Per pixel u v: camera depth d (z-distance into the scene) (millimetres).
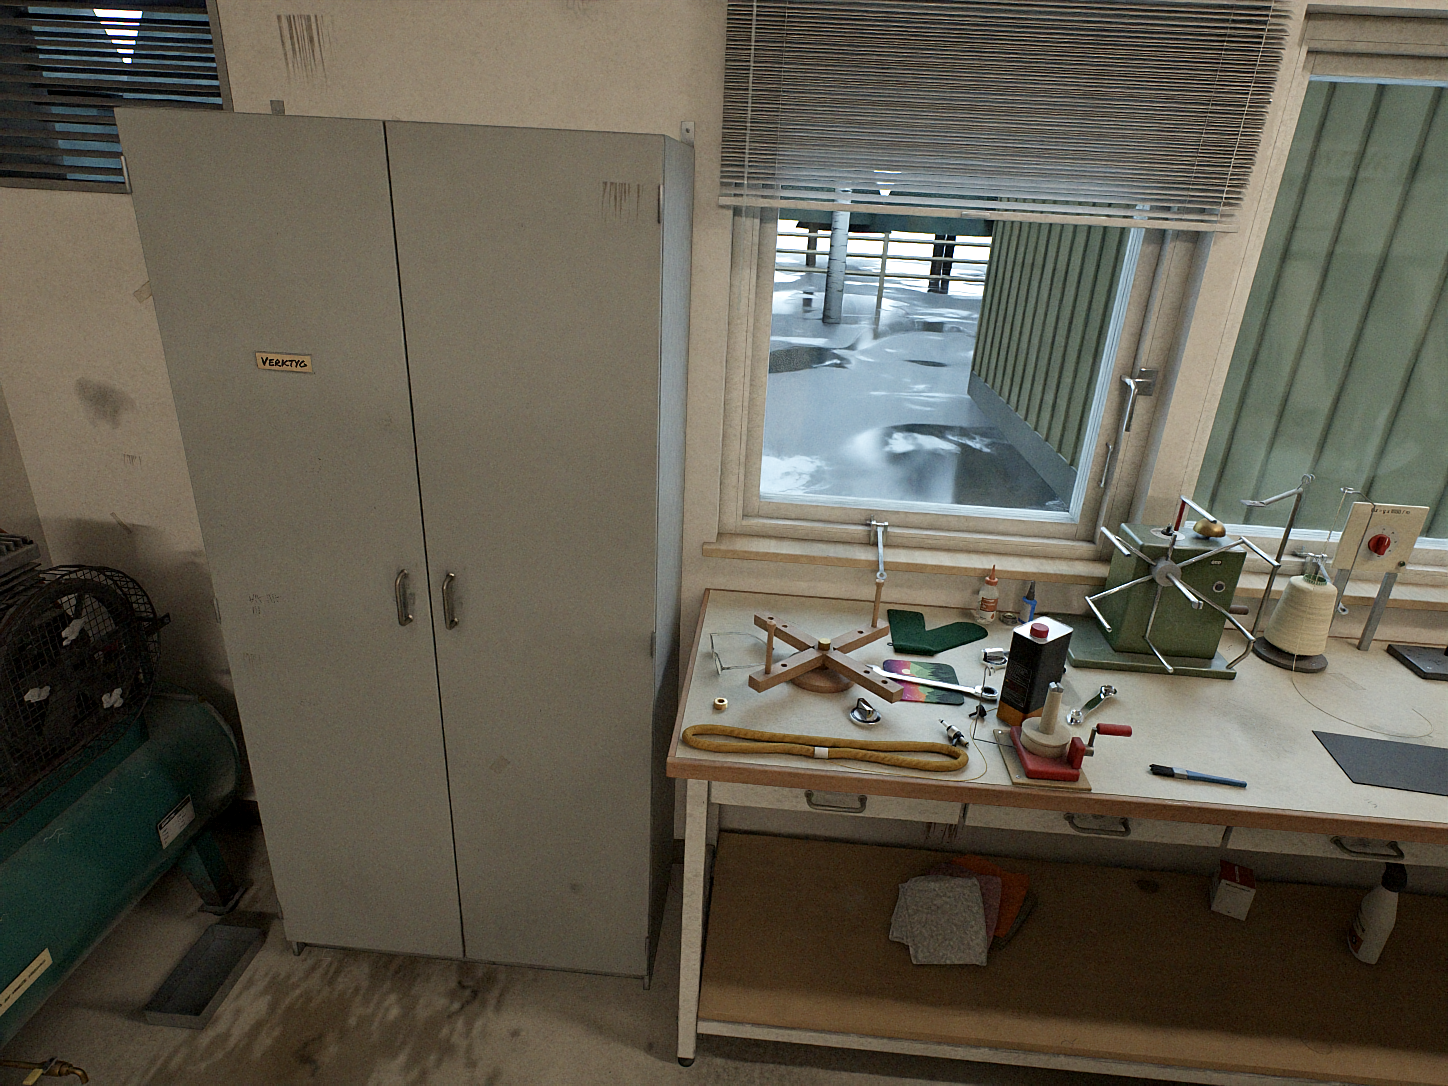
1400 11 1577
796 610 2008
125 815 1830
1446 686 1829
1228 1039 1820
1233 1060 1775
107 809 1803
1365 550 1874
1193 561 1726
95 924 1737
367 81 1720
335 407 1513
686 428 1953
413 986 2028
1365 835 1411
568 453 1516
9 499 2075
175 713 2057
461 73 1702
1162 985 1939
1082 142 1642
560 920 1955
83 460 2093
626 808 1815
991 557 2058
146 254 1432
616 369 1451
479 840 1879
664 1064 1879
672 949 2164
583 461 1519
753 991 1870
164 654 2300
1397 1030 1861
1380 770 1528
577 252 1381
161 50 1731
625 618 1637
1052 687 1452
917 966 1953
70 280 1922
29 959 1580
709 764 1452
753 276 1880
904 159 1669
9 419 2059
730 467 2055
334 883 1960
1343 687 1803
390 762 1813
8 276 1928
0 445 2041
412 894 1956
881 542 2040
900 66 1609
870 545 2090
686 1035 1834
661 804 2006
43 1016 1909
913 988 1898
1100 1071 1797
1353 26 1625
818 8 1594
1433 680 1851
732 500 2087
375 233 1392
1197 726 1636
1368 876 2300
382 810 1866
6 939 1546
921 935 1997
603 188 1341
